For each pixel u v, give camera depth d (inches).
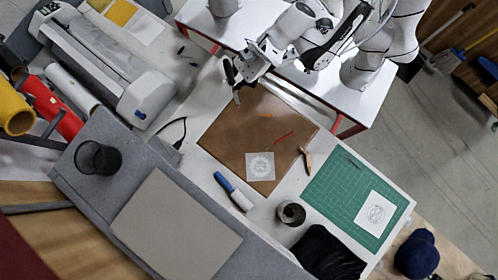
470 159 79.46
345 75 46.33
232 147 46.34
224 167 45.90
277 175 45.48
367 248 43.16
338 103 47.50
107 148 24.23
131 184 26.20
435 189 78.49
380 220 43.73
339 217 44.08
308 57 29.60
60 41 44.61
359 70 41.98
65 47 44.37
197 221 24.86
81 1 56.58
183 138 43.41
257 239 25.17
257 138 46.45
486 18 54.78
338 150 45.70
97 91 49.65
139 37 54.09
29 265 8.29
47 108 33.83
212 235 24.64
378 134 81.55
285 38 29.43
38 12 45.58
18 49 50.15
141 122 46.88
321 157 45.73
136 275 24.68
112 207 25.91
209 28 50.22
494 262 73.95
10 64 35.35
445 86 83.33
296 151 45.97
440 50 74.90
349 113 47.19
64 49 44.32
